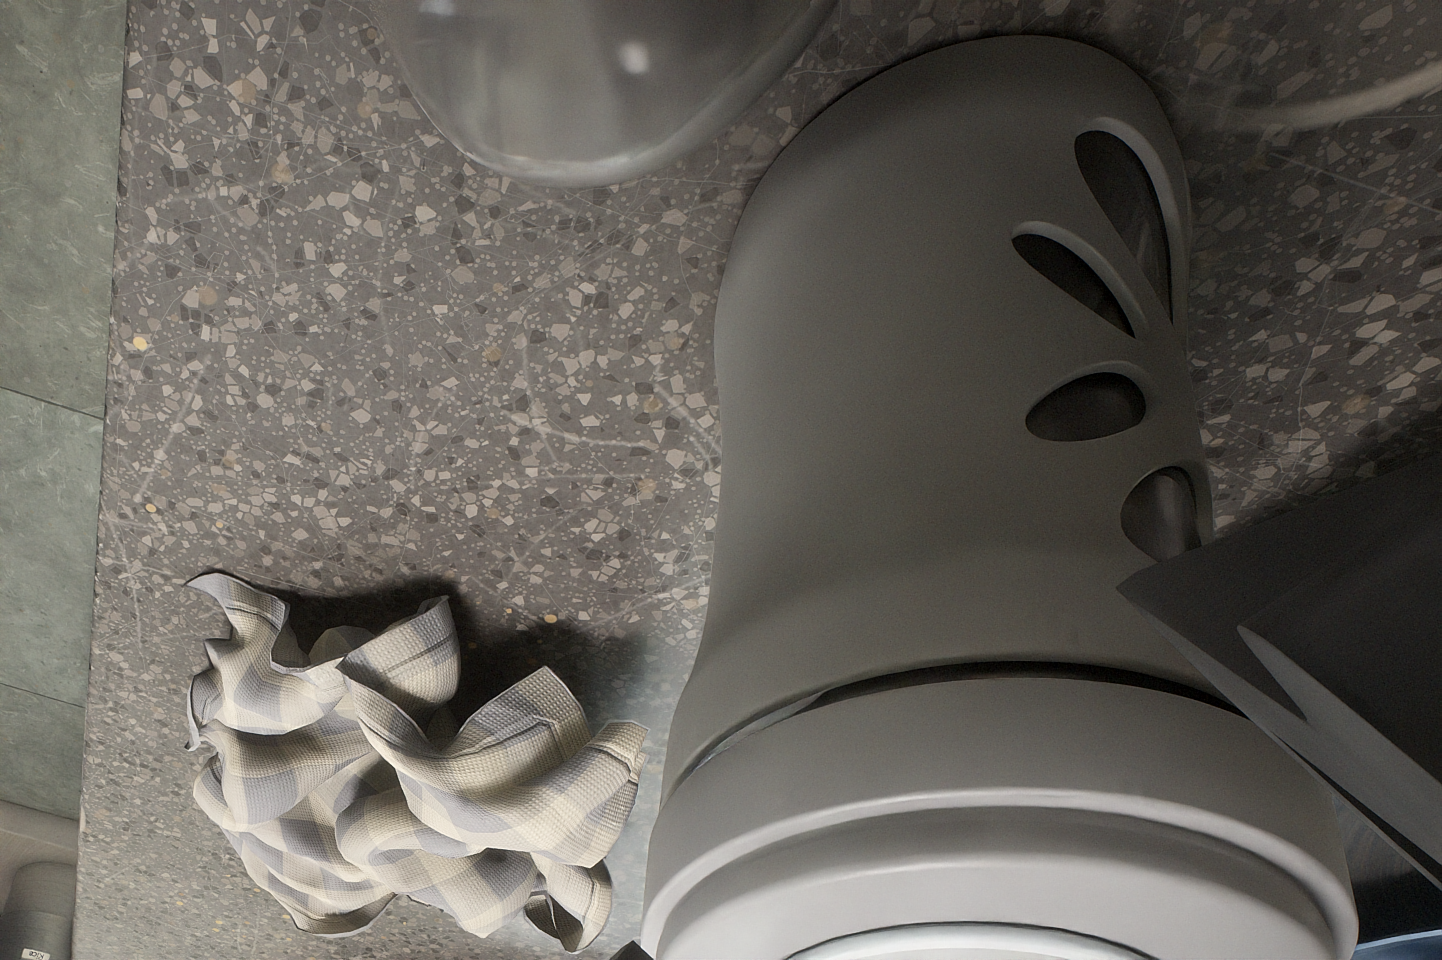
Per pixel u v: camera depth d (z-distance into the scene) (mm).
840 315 173
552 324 239
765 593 155
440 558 299
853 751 130
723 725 149
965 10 183
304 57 207
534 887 416
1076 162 170
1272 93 185
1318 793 126
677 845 148
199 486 296
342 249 235
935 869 122
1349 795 65
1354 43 179
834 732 132
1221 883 117
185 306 253
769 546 162
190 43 209
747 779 139
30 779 2072
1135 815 119
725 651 156
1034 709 123
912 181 175
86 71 1034
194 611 336
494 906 360
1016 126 173
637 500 271
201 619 338
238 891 476
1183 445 153
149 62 213
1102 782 118
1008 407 150
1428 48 178
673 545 280
